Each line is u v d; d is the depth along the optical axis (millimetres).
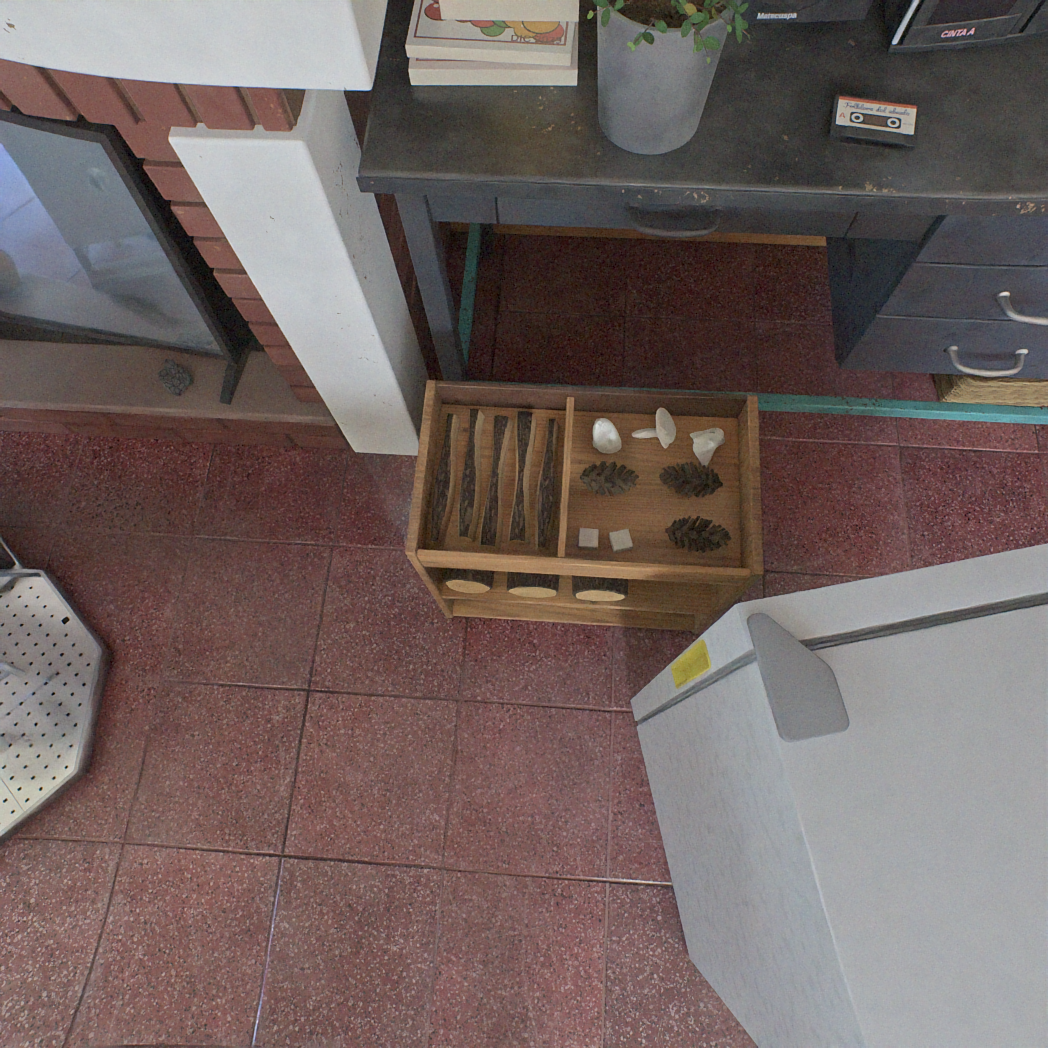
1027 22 886
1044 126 872
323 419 1471
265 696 1450
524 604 1467
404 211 974
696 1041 1246
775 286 1732
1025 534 1522
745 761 685
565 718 1423
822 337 1685
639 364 1674
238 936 1313
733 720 700
